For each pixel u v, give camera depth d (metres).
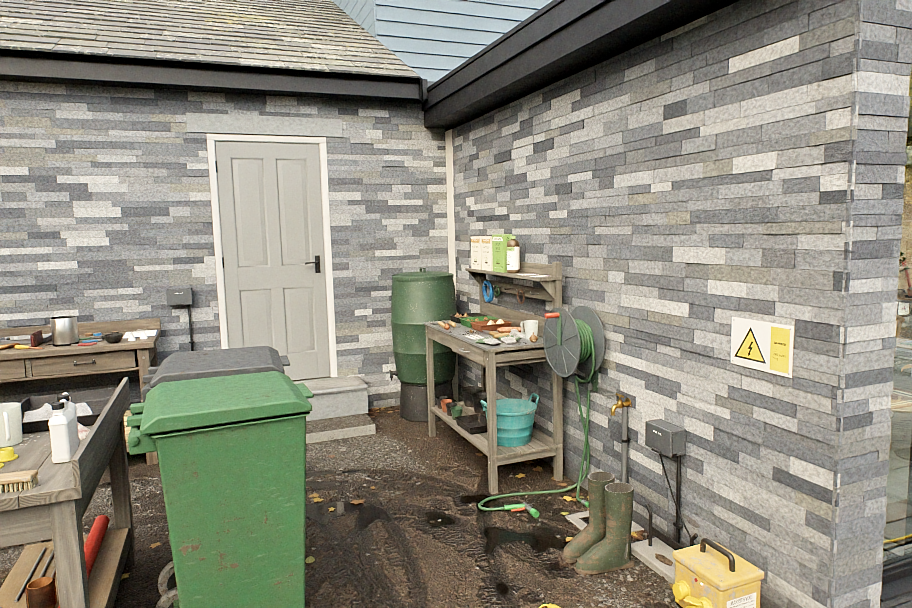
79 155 4.560
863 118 2.075
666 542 2.898
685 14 2.704
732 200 2.561
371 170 5.377
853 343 2.170
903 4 2.091
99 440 2.248
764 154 2.395
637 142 3.103
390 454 4.432
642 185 3.087
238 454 2.082
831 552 2.235
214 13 6.261
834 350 2.178
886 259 2.188
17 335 4.455
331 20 7.015
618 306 3.341
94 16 5.333
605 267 3.431
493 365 3.640
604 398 3.518
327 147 5.217
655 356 3.084
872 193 2.128
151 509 3.631
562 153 3.773
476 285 5.161
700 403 2.814
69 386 4.685
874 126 2.097
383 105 5.360
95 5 5.713
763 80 2.386
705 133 2.675
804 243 2.264
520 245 4.367
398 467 4.175
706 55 2.640
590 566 2.832
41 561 2.691
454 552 3.065
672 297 2.941
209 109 4.851
